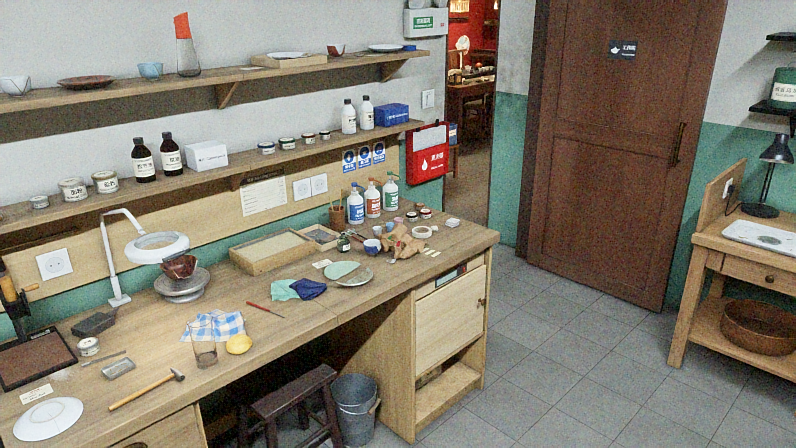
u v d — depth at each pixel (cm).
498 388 265.7
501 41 364.0
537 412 250.4
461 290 227.5
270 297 183.5
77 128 161.0
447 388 251.9
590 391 263.0
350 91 230.4
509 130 380.2
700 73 270.1
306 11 204.6
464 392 259.5
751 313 282.1
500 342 300.1
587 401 256.7
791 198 269.9
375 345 230.7
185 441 146.5
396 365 223.6
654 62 285.0
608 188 324.4
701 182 298.5
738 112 275.8
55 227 162.4
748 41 263.8
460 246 218.0
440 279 216.3
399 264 204.4
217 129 192.6
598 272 346.0
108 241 174.6
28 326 166.5
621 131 307.8
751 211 269.1
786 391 261.0
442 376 259.7
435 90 268.0
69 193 153.9
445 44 263.8
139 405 136.3
